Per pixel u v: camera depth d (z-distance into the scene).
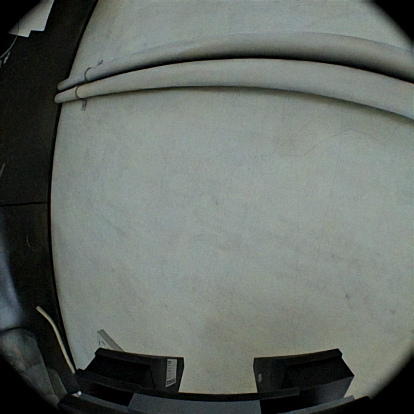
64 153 0.348
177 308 0.207
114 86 0.215
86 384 0.054
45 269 0.417
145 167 0.219
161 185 0.207
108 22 0.272
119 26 0.251
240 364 0.169
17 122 0.295
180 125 0.191
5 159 0.296
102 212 0.272
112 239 0.262
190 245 0.192
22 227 0.356
